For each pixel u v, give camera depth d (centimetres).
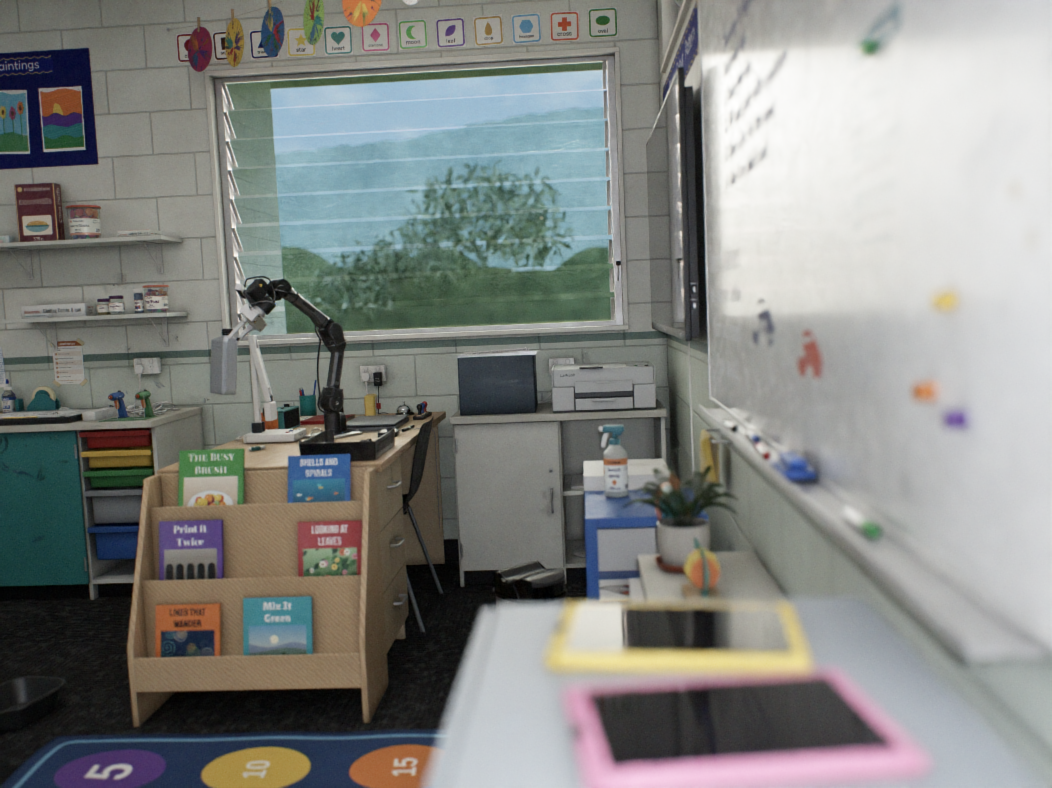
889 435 122.8
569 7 444.4
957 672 106.3
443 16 447.9
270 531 303.6
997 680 95.8
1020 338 85.0
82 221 447.7
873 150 124.9
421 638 360.1
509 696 88.5
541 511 417.6
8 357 474.8
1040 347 81.4
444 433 466.0
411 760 261.4
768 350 201.0
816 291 158.1
